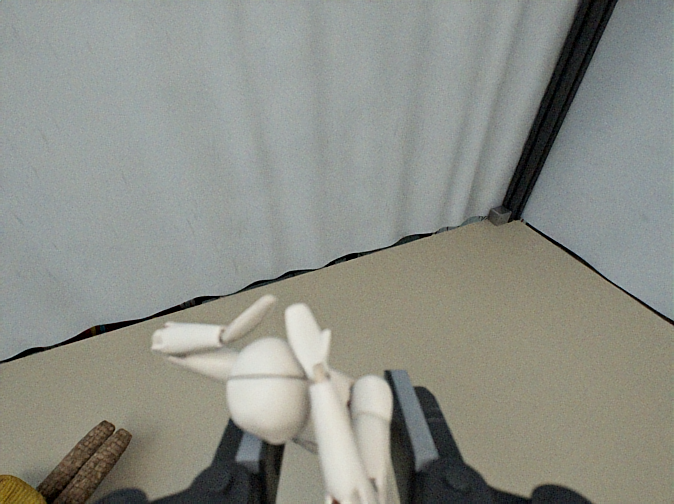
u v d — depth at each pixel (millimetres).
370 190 537
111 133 355
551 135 578
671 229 477
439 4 412
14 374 442
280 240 534
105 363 454
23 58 293
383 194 552
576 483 351
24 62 295
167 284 498
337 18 375
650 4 439
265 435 60
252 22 345
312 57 383
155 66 329
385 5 381
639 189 502
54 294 441
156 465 364
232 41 344
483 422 396
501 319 507
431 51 445
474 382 433
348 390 77
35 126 322
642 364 452
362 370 446
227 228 476
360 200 546
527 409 408
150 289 488
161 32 318
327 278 572
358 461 55
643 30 450
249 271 546
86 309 477
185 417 401
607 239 560
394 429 95
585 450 374
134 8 298
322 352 62
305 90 399
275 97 396
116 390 426
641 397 418
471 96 506
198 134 386
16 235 382
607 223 555
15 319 433
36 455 371
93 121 342
